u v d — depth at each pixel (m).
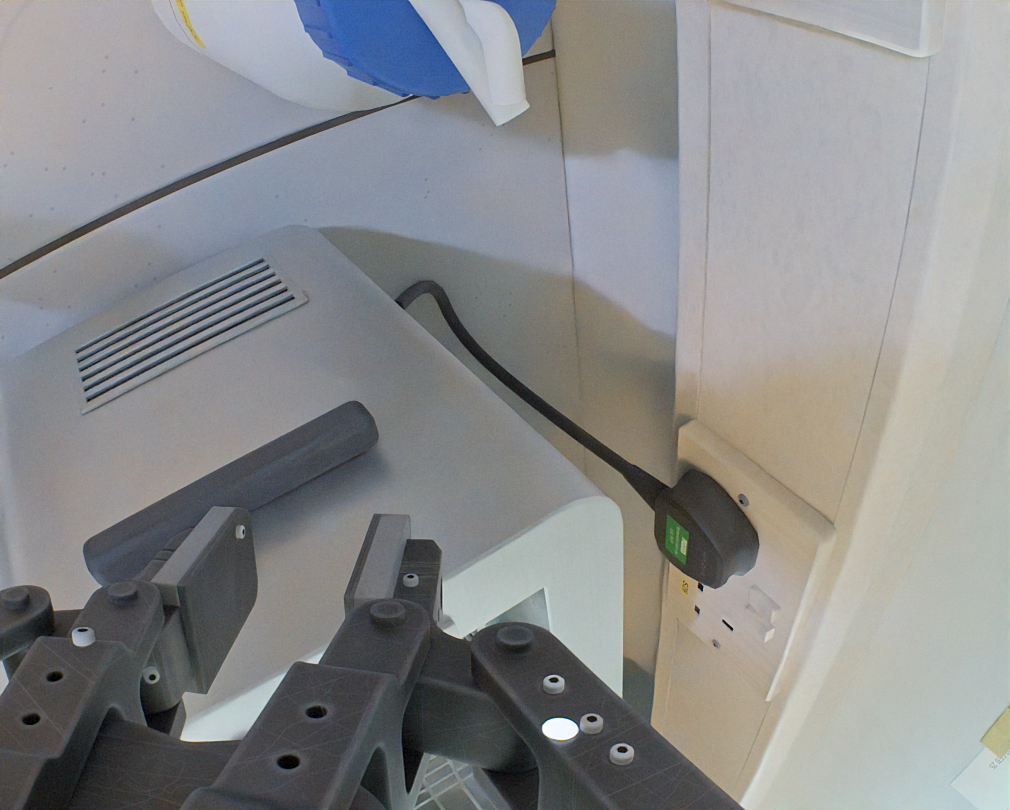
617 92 0.358
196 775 0.072
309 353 0.252
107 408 0.242
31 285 0.283
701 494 0.323
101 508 0.206
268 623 0.174
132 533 0.180
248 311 0.272
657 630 0.625
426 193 0.384
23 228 0.268
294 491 0.205
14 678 0.074
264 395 0.238
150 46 0.262
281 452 0.197
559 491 0.198
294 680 0.083
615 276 0.440
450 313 0.423
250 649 0.168
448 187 0.389
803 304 0.248
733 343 0.290
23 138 0.249
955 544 0.300
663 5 0.301
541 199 0.429
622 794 0.073
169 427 0.231
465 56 0.156
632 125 0.362
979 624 0.303
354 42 0.152
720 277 0.279
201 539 0.131
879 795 0.433
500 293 0.449
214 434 0.226
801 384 0.267
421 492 0.201
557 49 0.379
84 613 0.100
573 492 0.199
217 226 0.326
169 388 0.246
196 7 0.182
